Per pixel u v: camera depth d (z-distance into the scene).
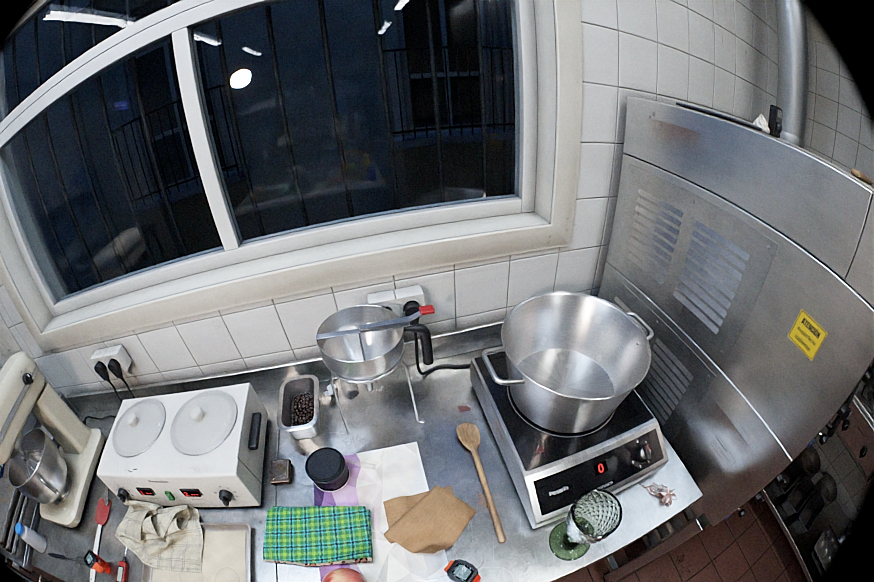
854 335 0.205
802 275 0.311
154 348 0.781
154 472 0.537
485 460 0.698
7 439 0.345
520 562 0.501
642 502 0.543
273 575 0.494
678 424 0.664
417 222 0.845
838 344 0.239
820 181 0.236
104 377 0.709
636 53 0.586
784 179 0.310
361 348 0.698
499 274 0.882
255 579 0.482
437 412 0.819
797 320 0.330
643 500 0.546
